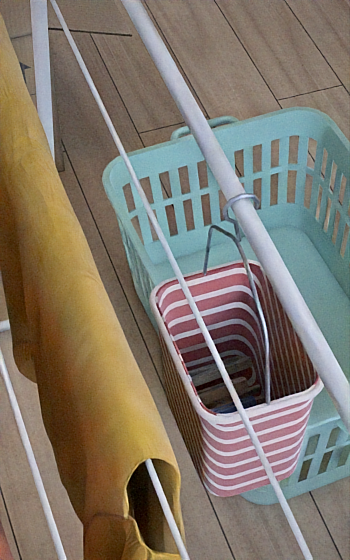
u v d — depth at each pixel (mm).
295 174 2120
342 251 1995
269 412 921
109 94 2273
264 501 1658
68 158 2155
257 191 2092
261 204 1980
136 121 2220
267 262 792
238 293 1035
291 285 777
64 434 940
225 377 727
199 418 933
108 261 1986
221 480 993
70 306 769
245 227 816
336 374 727
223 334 1072
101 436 726
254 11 2446
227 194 839
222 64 2330
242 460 971
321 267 1965
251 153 1891
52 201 821
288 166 1940
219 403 1075
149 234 1925
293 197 2081
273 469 1005
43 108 1367
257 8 2453
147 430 698
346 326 1881
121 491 713
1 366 735
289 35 2390
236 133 1849
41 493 674
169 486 739
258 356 1078
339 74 2306
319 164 1907
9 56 946
